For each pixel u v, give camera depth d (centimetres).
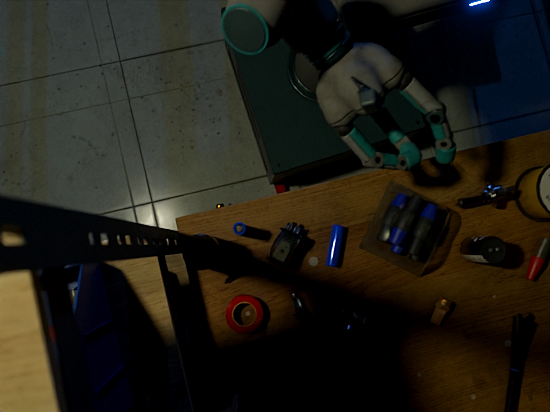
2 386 26.2
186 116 159.2
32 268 25.8
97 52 159.0
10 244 24.0
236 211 73.9
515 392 73.3
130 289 63.7
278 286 73.4
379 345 73.7
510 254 76.4
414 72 166.1
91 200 154.7
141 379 62.8
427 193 76.3
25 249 25.5
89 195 154.8
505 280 76.0
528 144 78.2
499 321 75.4
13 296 26.6
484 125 166.2
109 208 154.9
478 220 76.5
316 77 119.6
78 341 30.8
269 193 159.0
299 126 130.8
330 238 74.6
